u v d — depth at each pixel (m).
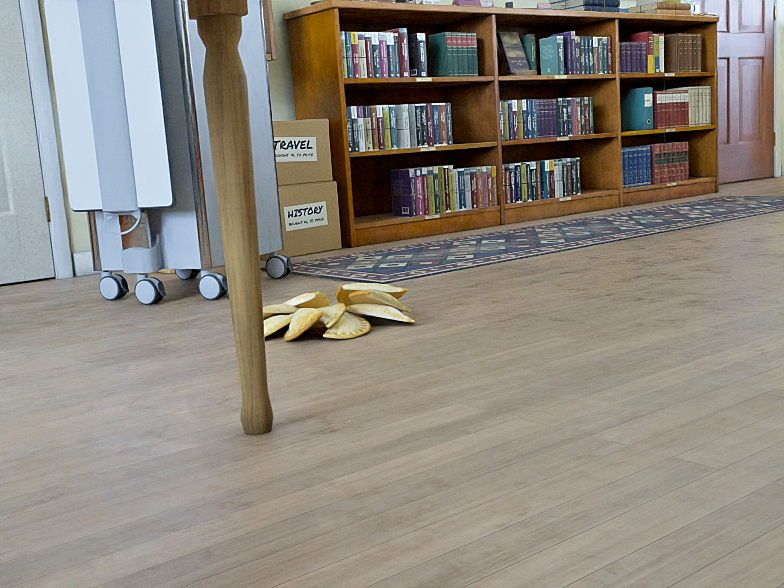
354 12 3.770
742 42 5.950
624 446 1.194
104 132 2.532
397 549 0.937
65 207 3.394
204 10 1.242
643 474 1.094
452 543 0.942
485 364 1.673
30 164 3.309
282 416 1.434
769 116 6.213
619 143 4.728
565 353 1.715
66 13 2.530
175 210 2.631
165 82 2.571
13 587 0.915
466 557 0.909
